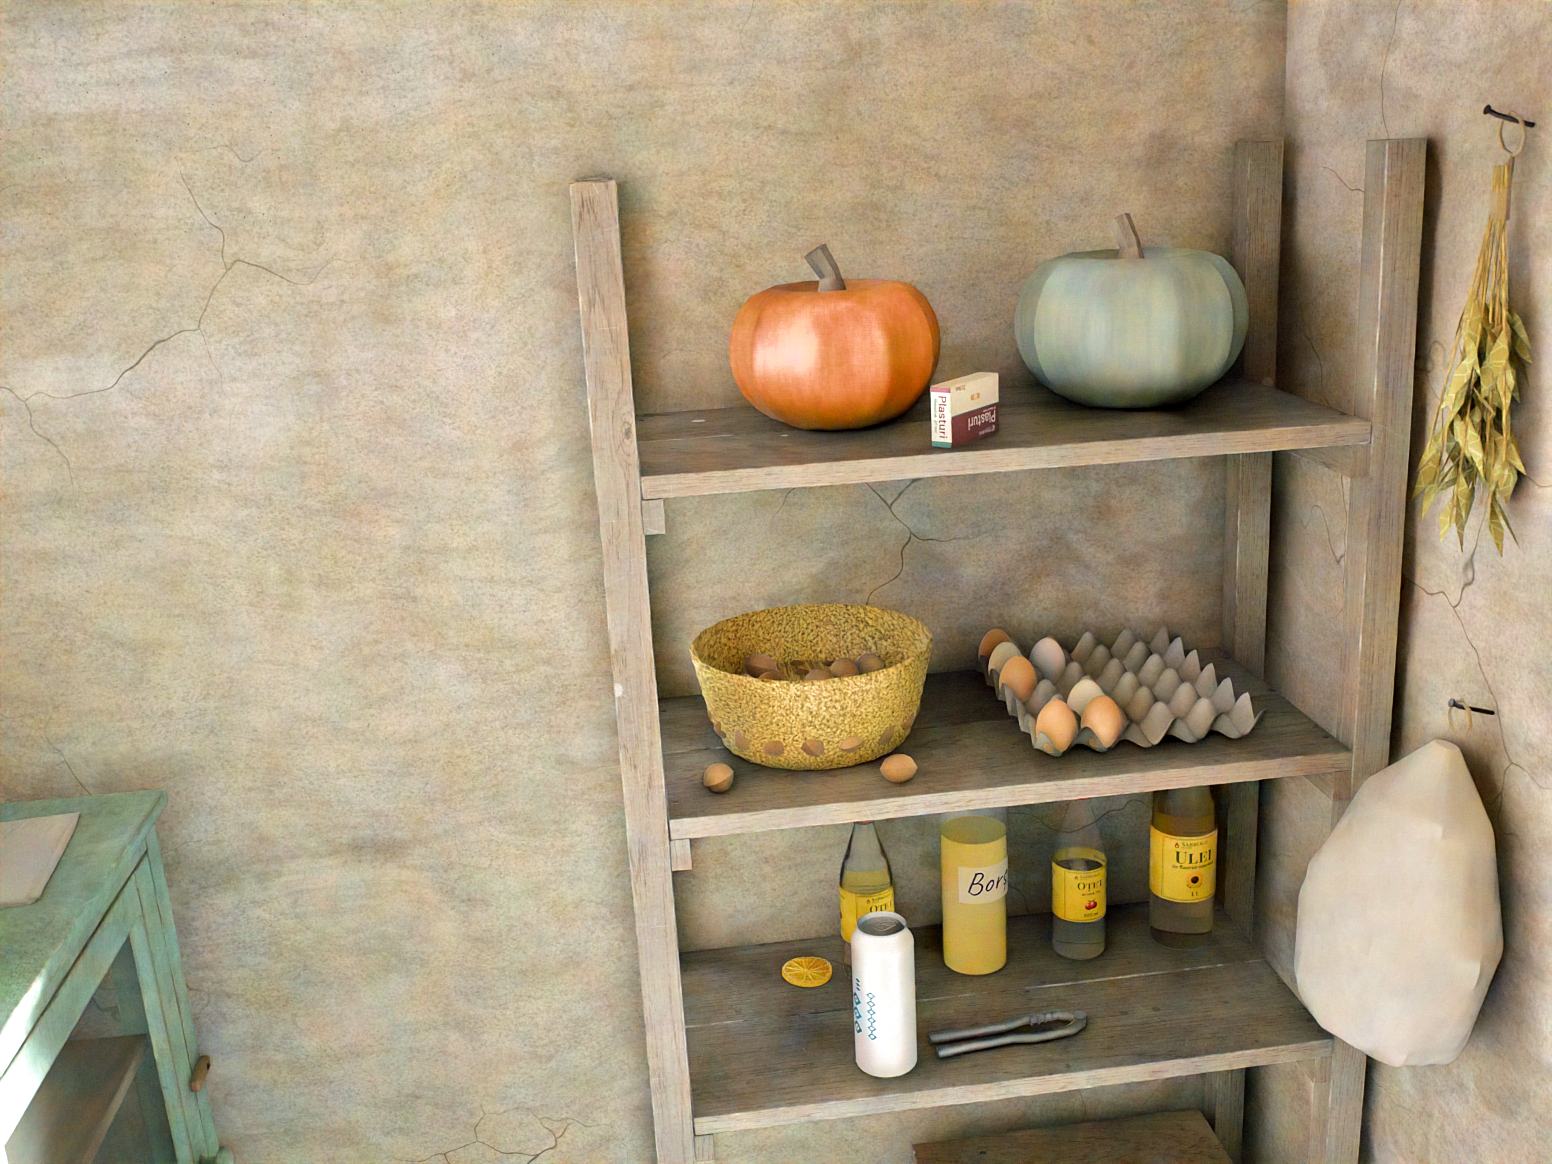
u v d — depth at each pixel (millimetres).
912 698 1544
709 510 1720
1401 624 1509
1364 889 1347
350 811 1771
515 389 1657
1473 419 1286
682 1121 1533
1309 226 1636
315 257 1594
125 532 1650
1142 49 1634
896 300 1436
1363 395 1425
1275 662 1818
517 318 1637
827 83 1607
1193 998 1694
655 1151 1950
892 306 1428
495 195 1599
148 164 1548
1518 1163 1366
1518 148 1243
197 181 1559
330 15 1530
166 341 1599
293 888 1789
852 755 1520
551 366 1655
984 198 1659
